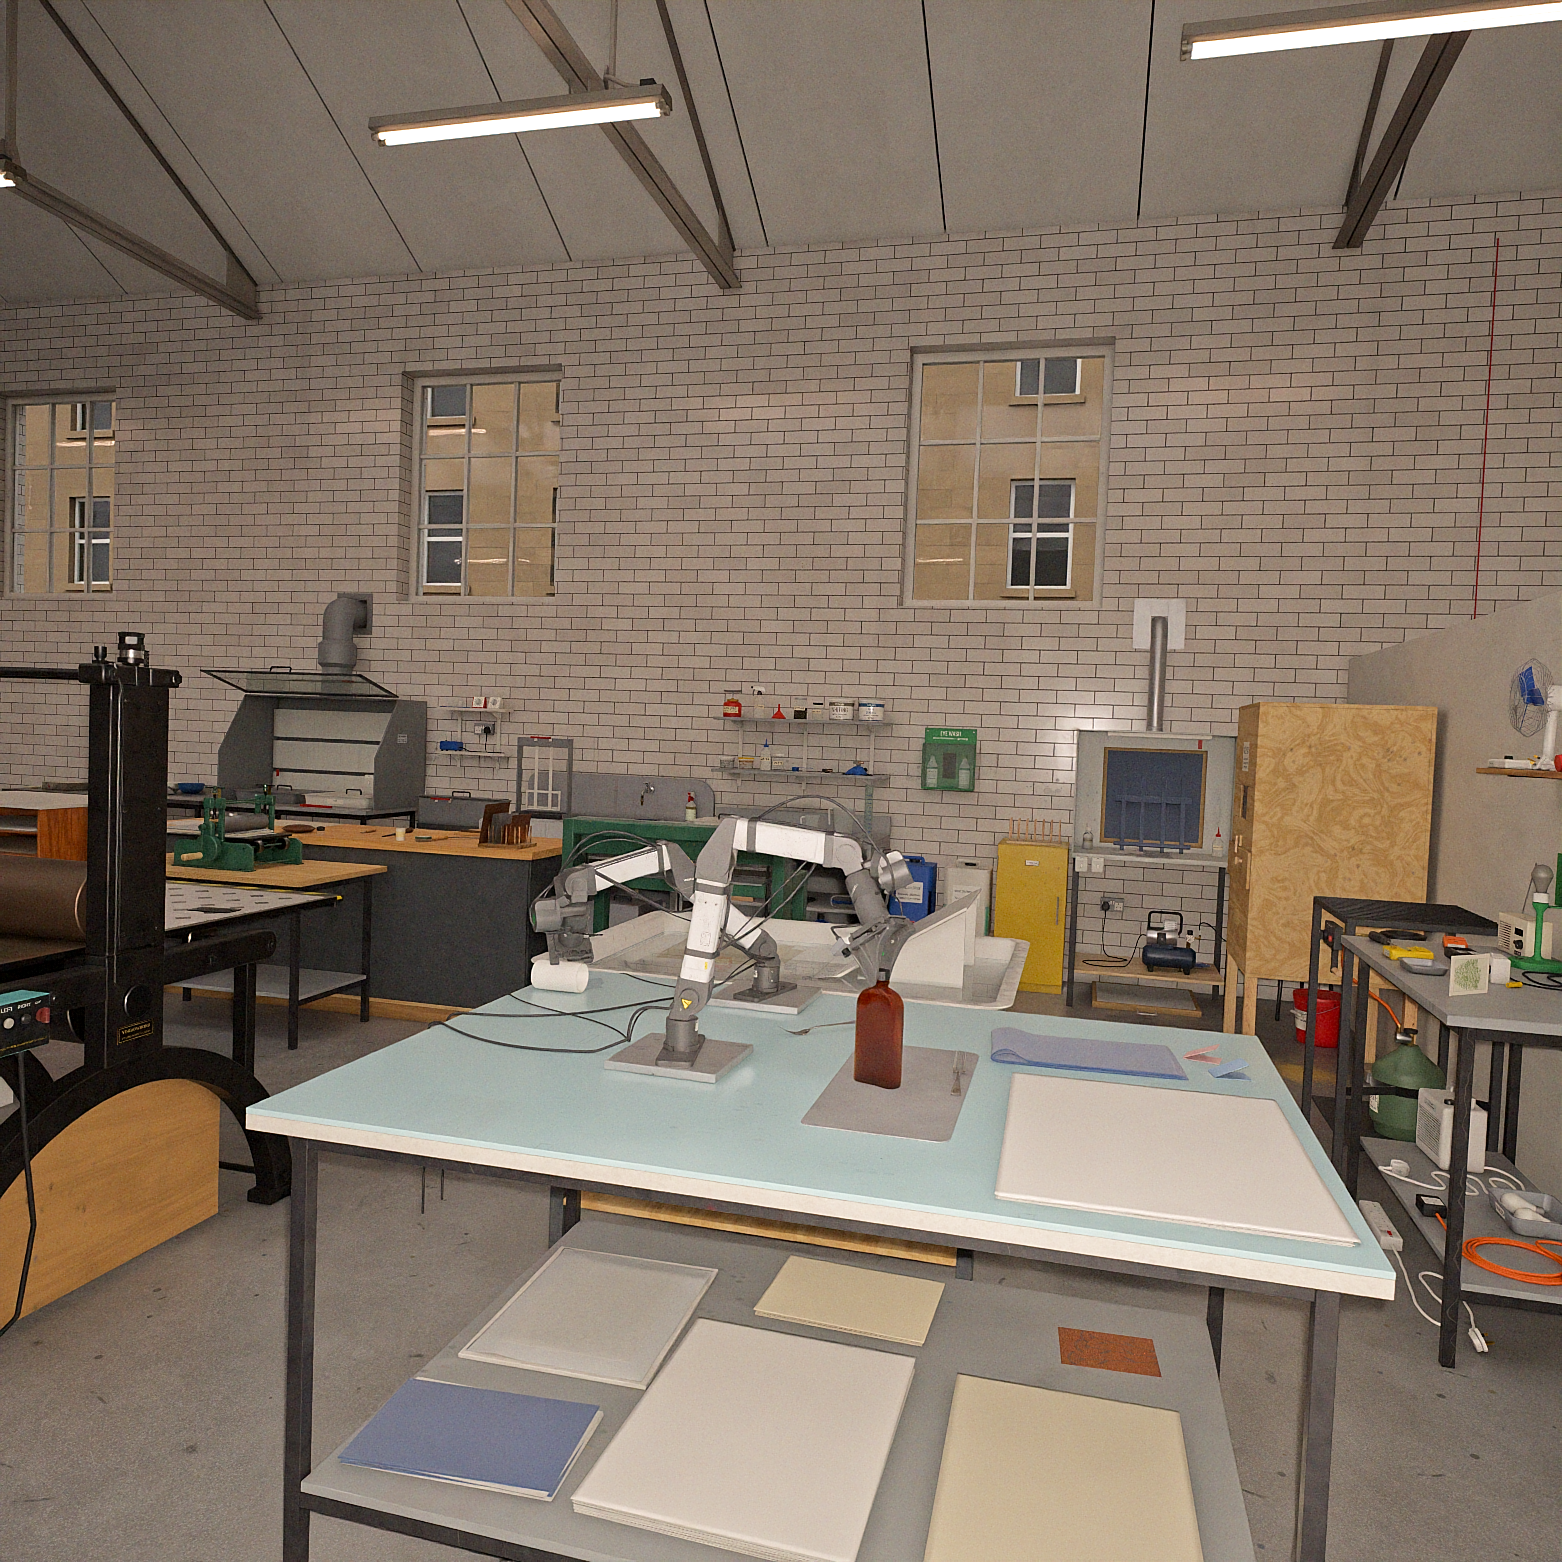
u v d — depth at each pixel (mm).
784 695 7721
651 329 7894
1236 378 6938
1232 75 6200
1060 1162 1716
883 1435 2041
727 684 7823
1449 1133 3581
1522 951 3579
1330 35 4559
